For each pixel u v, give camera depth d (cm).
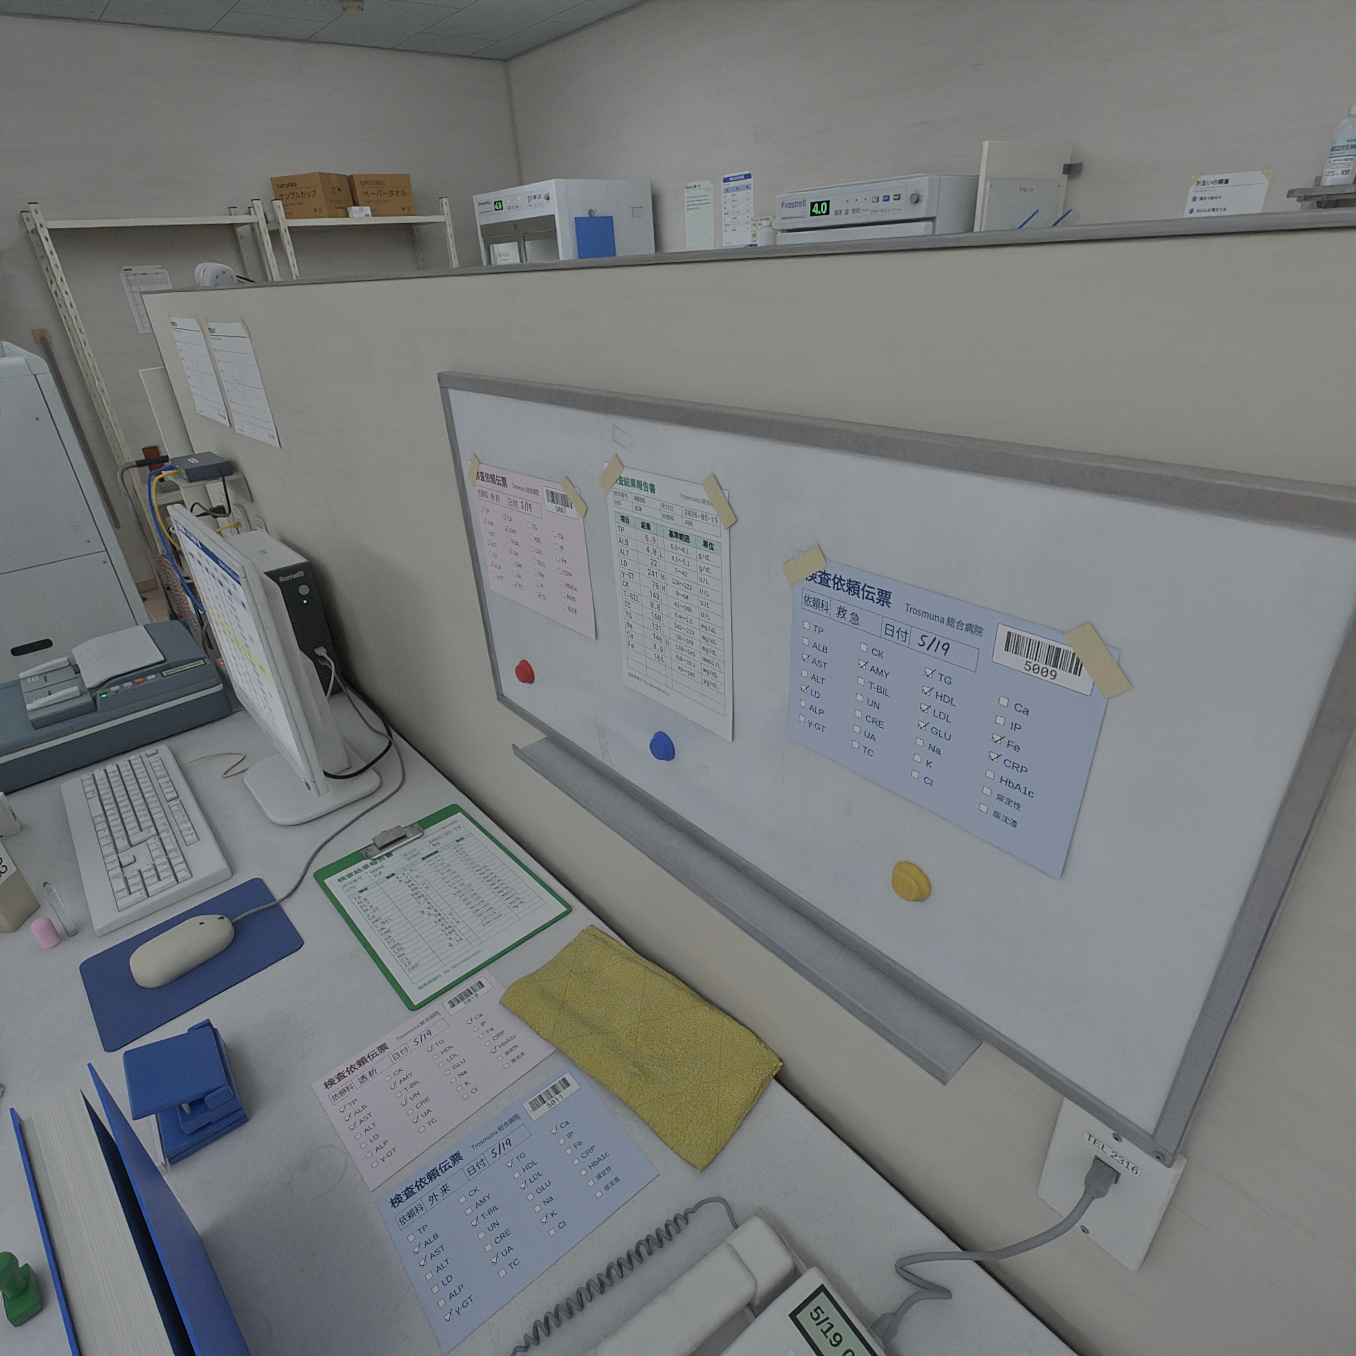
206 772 134.5
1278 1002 39.7
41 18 334.0
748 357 51.6
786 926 64.8
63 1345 62.0
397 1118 77.3
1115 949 44.4
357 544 128.8
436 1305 63.0
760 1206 68.3
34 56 336.7
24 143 343.5
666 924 90.3
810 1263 64.2
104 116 357.3
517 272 68.4
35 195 351.1
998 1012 53.0
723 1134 73.5
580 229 377.8
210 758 138.4
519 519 80.3
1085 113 254.4
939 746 48.9
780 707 59.3
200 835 115.5
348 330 100.8
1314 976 38.0
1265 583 32.7
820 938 63.4
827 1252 64.8
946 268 39.7
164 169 377.0
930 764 49.9
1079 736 41.4
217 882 109.0
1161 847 40.2
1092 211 262.6
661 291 55.6
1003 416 40.1
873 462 45.4
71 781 131.4
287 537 163.0
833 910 63.1
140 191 374.0
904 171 305.8
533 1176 71.6
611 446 64.1
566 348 66.5
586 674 81.0
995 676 44.1
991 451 39.4
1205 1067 42.1
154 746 143.2
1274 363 31.1
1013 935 49.7
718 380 54.4
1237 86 224.4
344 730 144.3
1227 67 224.6
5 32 329.0
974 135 282.1
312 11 353.6
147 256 383.6
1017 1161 58.8
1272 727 34.4
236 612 107.2
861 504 47.1
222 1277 65.7
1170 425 34.6
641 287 57.0
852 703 53.3
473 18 379.4
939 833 51.5
